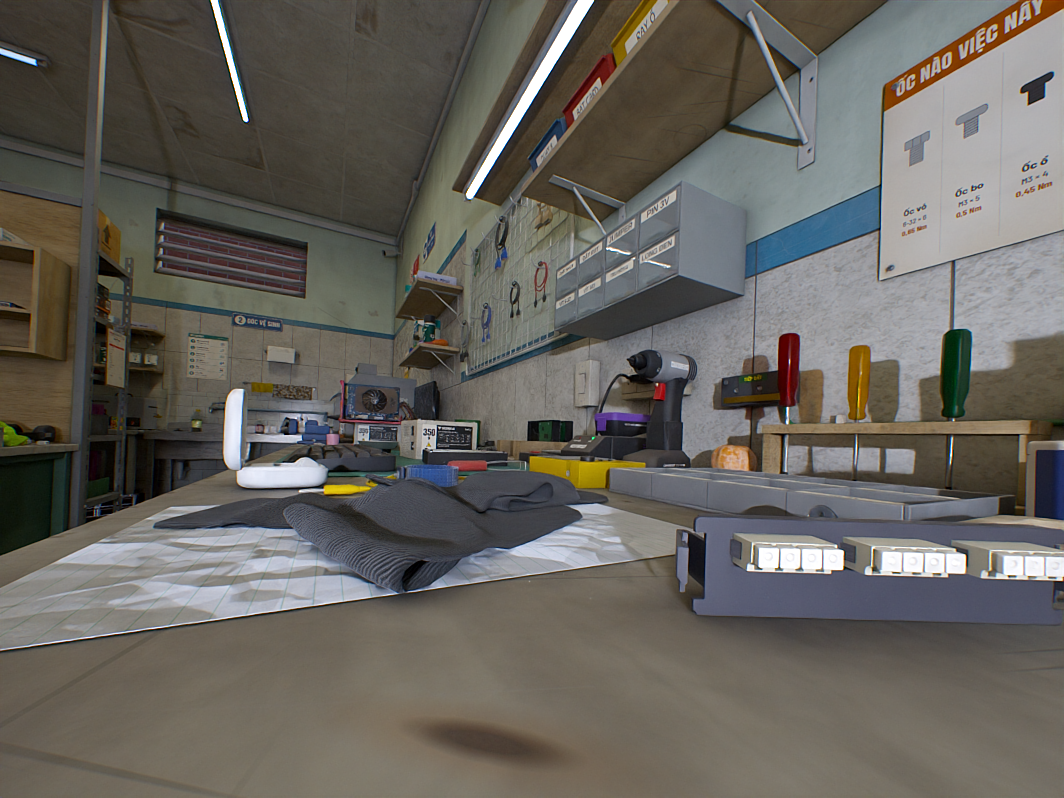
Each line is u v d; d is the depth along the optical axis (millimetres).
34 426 1917
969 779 67
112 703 78
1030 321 417
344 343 4449
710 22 571
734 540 127
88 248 1987
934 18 494
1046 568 116
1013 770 70
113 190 3565
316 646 102
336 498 305
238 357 3999
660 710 82
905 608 130
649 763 68
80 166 3452
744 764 69
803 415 613
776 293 657
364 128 3049
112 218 3563
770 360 662
